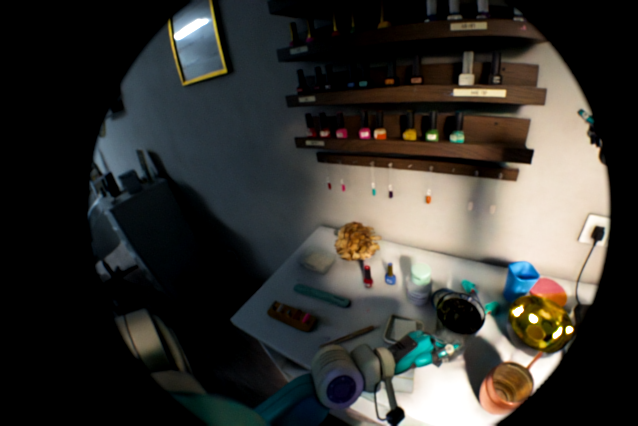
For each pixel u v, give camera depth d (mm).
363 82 496
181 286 1499
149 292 1713
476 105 477
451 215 644
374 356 271
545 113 418
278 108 728
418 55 423
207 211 1386
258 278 1545
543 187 491
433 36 370
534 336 424
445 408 370
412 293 555
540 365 392
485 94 380
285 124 750
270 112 752
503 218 576
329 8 502
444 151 469
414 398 395
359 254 693
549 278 576
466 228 643
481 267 651
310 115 623
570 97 376
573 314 412
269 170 906
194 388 101
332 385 239
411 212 702
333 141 581
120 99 1283
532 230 553
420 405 383
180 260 1546
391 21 454
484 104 468
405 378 383
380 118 533
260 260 1377
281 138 790
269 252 1267
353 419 870
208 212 1386
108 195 1301
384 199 723
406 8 436
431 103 519
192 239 1612
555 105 400
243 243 1367
